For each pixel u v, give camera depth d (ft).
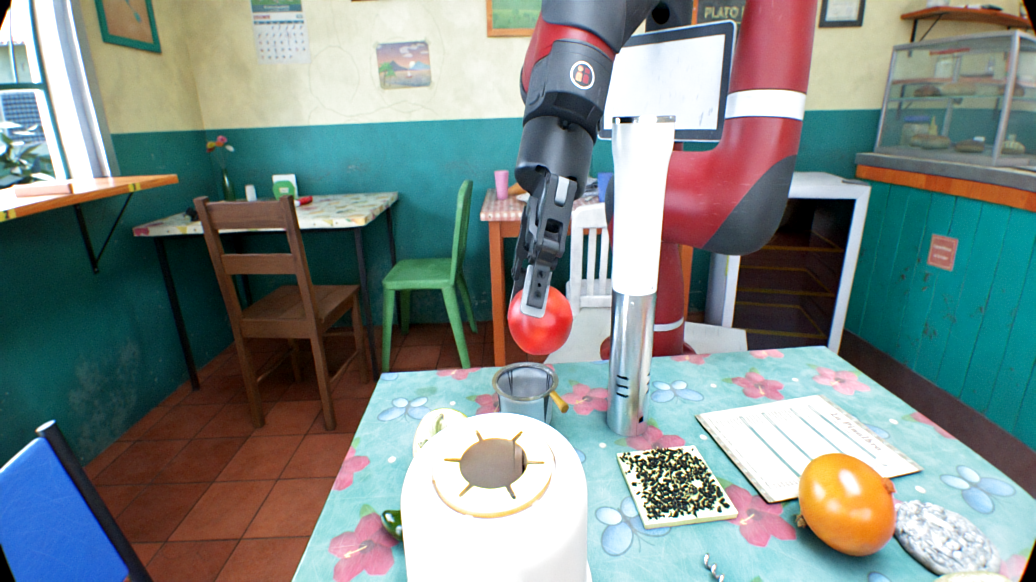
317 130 8.255
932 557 1.277
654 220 1.624
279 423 6.388
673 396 2.137
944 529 1.330
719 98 2.348
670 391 2.176
